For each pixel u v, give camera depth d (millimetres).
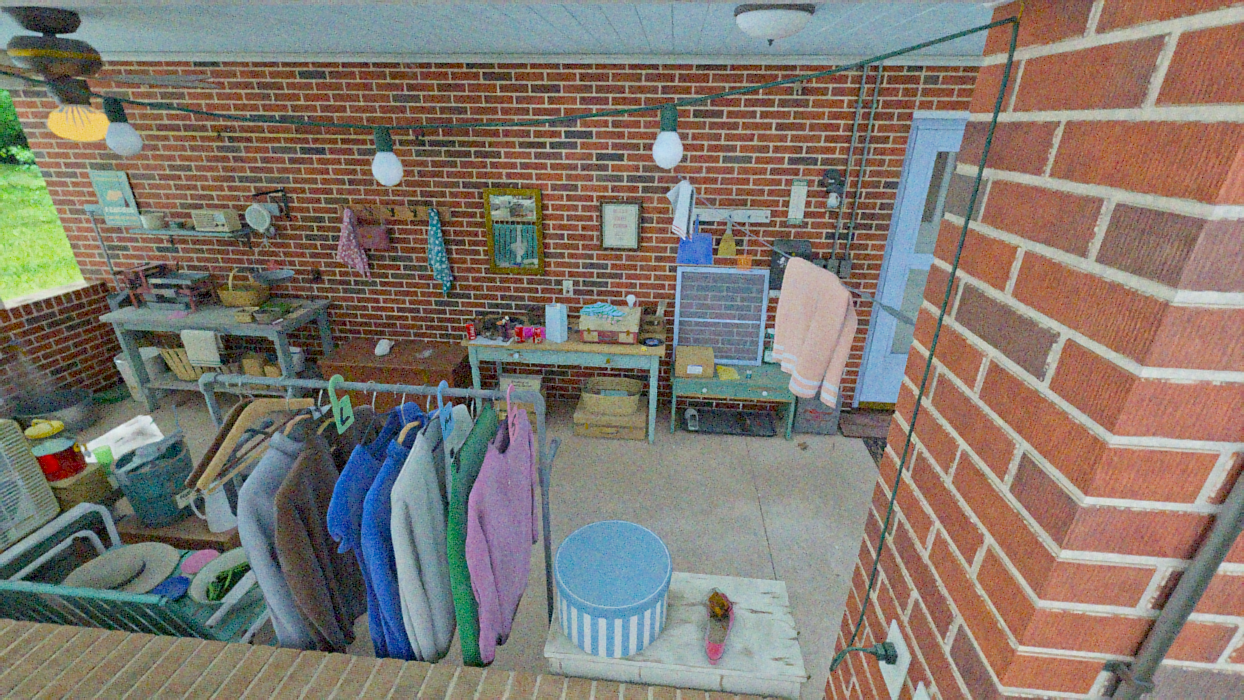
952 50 3001
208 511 2536
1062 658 602
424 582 1395
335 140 3776
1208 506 514
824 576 2750
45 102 3868
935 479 803
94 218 4146
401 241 4025
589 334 3638
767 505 3254
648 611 1287
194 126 3832
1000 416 656
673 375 3833
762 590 1504
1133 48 491
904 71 3283
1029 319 613
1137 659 577
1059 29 587
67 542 2216
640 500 3280
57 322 4074
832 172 3525
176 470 2556
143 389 4092
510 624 1571
